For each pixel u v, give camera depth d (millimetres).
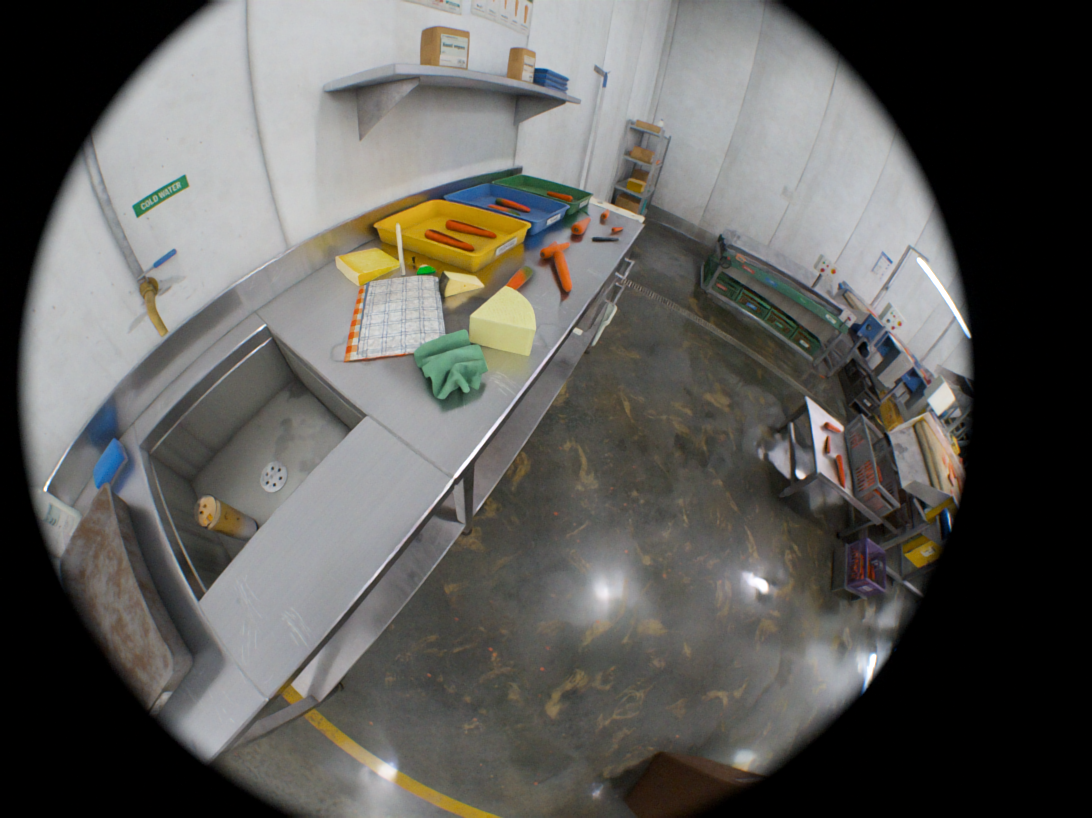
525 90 668
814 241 2447
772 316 2399
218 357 503
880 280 1836
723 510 1227
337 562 314
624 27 1108
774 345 2252
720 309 2472
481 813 331
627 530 1180
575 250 873
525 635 893
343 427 656
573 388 1665
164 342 397
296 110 401
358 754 471
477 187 1081
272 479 547
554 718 659
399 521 362
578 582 1036
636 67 1697
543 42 796
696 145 2787
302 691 500
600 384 1699
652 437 1497
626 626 906
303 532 330
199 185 326
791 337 2270
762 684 583
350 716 585
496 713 674
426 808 328
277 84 318
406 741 554
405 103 618
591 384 1694
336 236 715
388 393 487
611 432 1502
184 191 303
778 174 2273
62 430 171
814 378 2033
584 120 1557
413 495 387
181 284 399
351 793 317
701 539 1137
